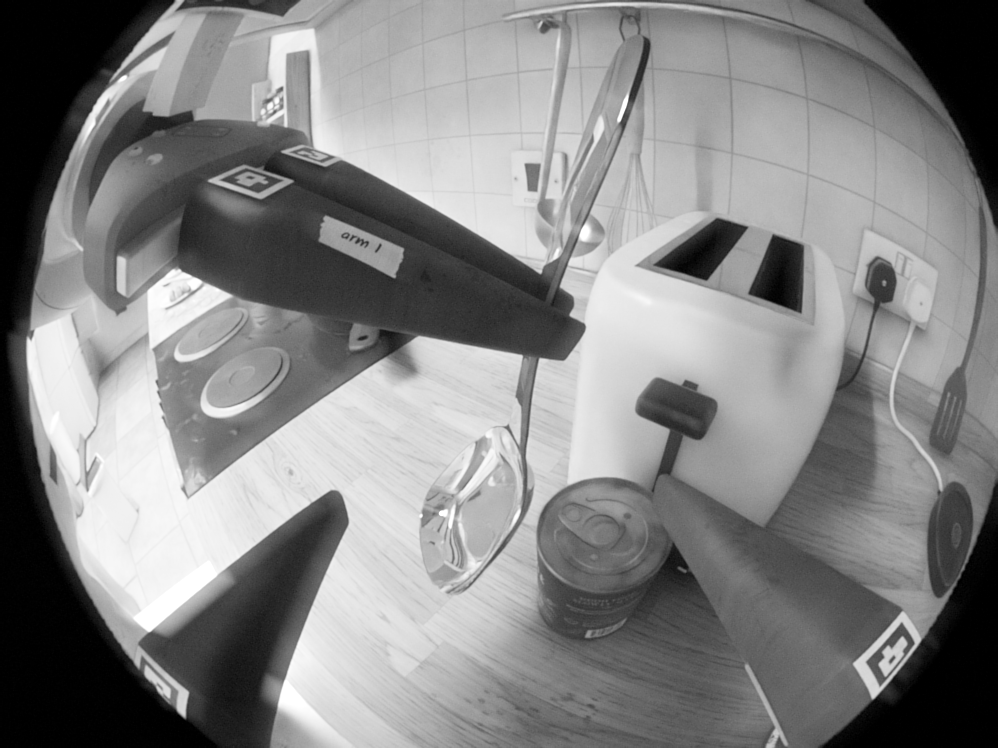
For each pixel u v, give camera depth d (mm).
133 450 1408
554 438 368
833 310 164
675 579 235
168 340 612
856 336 356
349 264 74
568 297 123
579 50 396
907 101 129
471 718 154
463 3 423
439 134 598
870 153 236
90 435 1390
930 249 219
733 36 270
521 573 253
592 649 198
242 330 607
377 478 331
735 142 355
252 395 430
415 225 106
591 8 306
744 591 54
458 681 179
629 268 205
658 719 140
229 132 78
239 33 392
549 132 402
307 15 498
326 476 330
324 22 580
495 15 416
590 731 141
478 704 164
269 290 70
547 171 437
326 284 75
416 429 384
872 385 354
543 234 439
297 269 70
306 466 339
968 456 184
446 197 661
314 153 101
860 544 204
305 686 153
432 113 581
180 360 530
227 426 389
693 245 267
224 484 306
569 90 439
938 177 152
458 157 602
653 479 209
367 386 446
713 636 188
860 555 194
